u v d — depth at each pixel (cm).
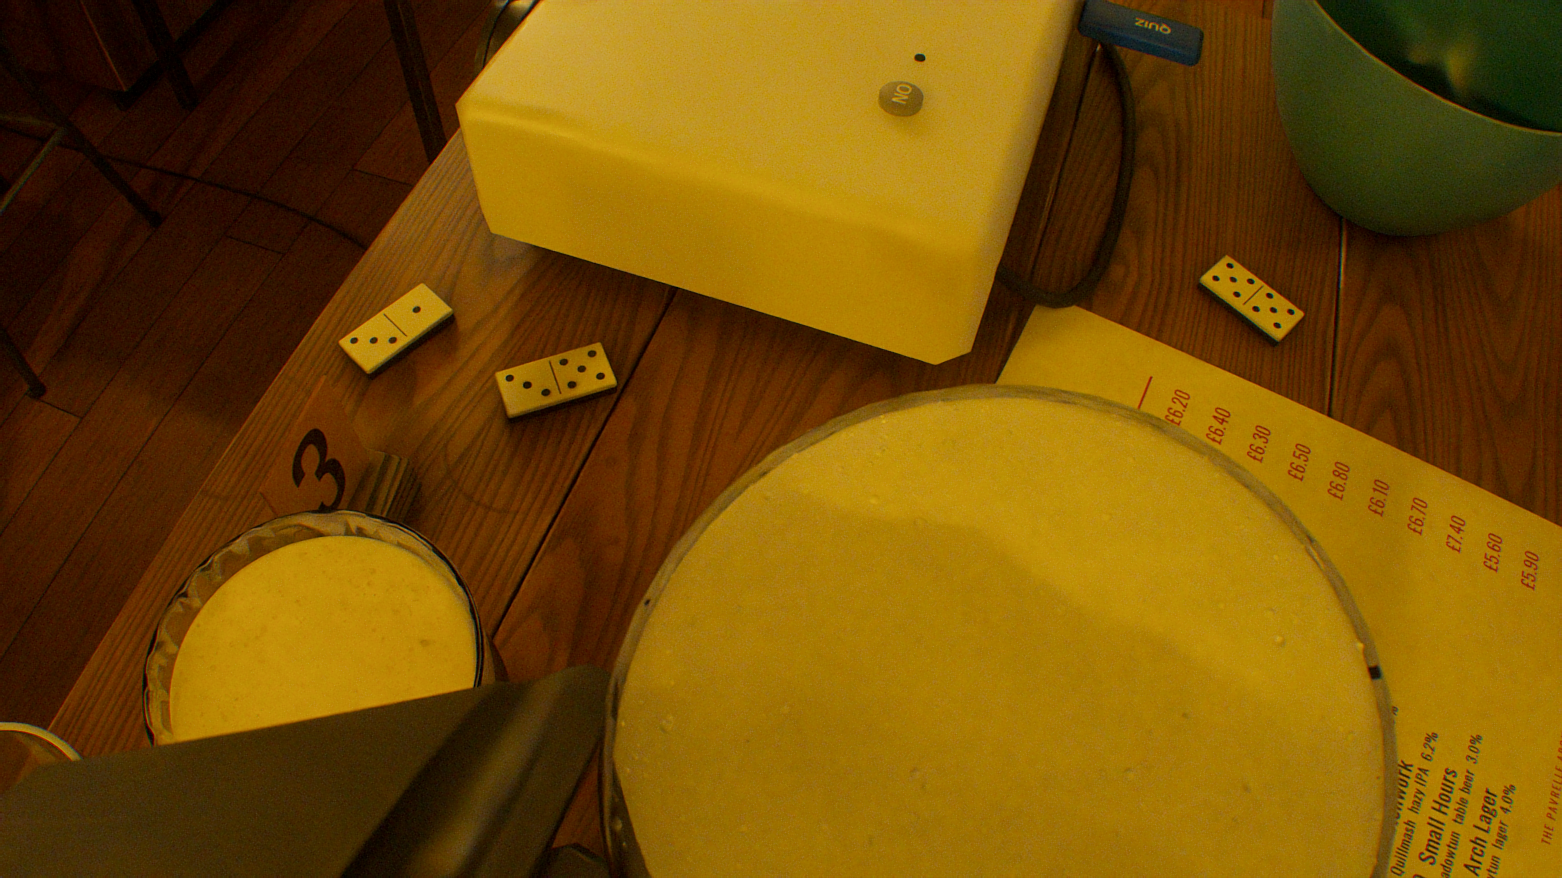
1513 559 43.9
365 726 8.4
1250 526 9.4
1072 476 9.6
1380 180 47.7
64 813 6.2
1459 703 40.5
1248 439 47.3
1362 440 47.3
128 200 180.5
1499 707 40.3
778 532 9.8
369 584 28.3
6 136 202.5
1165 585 9.1
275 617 27.7
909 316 44.8
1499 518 45.0
